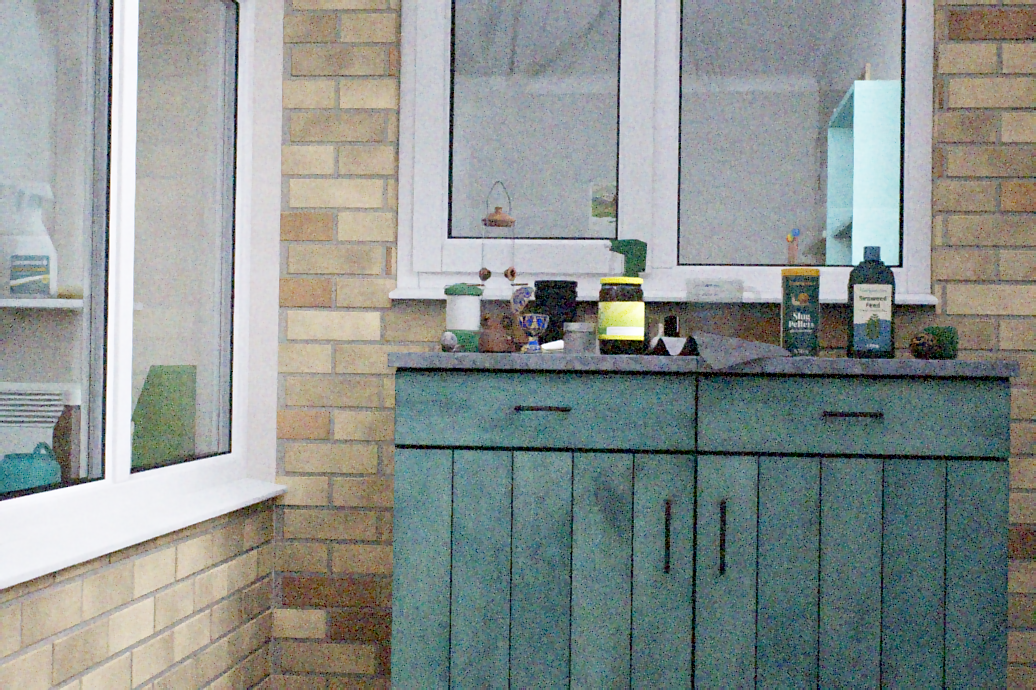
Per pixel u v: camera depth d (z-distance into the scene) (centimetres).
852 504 296.1
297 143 354.0
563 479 301.6
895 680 294.8
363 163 352.1
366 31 352.5
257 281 354.1
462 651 303.1
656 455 299.9
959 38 339.3
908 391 295.3
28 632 218.8
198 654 298.0
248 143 350.8
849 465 296.2
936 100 341.1
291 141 354.0
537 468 302.1
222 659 313.4
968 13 339.2
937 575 294.3
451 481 303.8
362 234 352.0
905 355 339.6
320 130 353.2
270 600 351.1
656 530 299.7
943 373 292.7
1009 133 338.0
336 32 353.5
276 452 353.5
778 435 297.6
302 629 352.0
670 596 299.2
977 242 338.4
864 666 295.4
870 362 294.0
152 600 270.9
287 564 352.6
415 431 304.6
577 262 350.3
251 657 335.4
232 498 316.4
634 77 349.6
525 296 305.1
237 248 348.7
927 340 319.3
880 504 295.5
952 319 338.8
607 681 300.2
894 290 328.4
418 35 354.6
